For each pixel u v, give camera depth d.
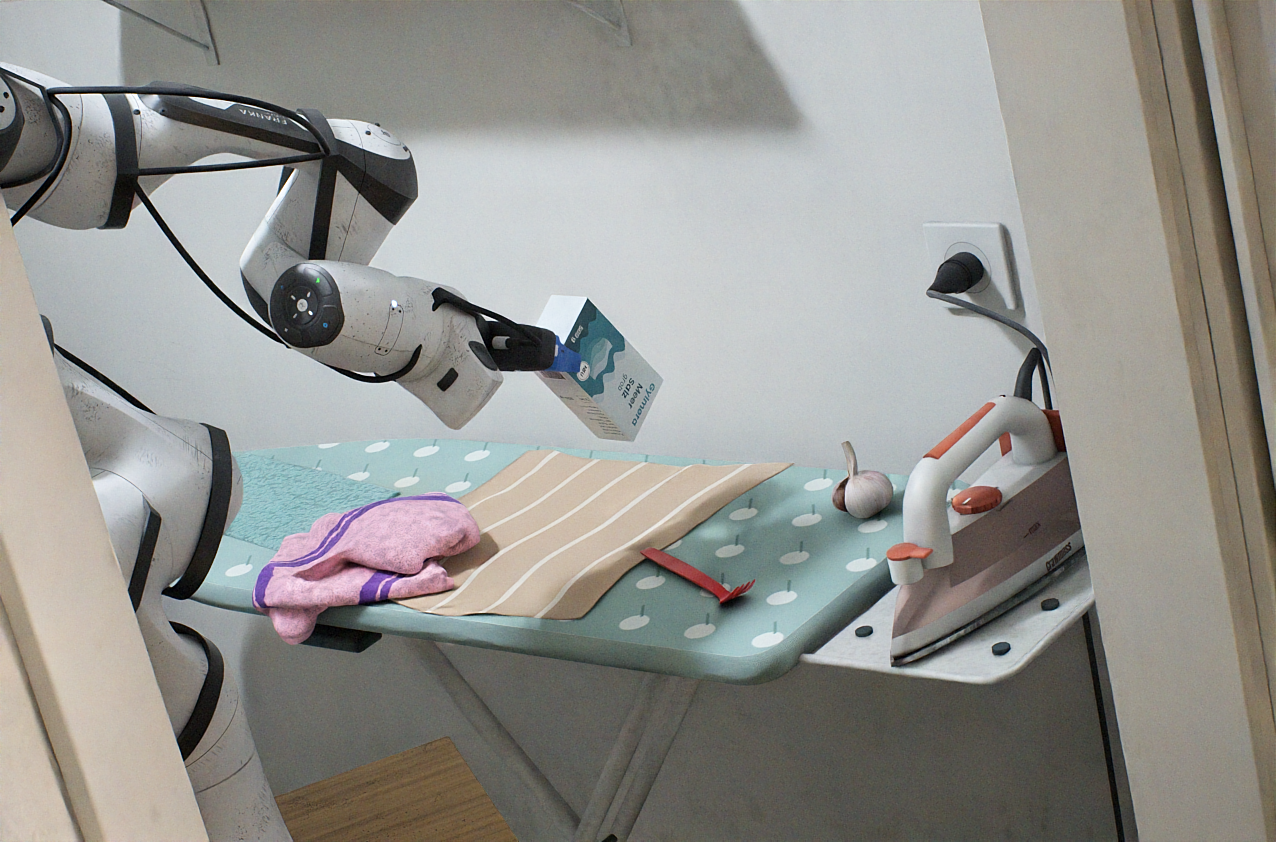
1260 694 1.877
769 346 2.796
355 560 2.701
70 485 1.086
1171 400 1.807
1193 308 1.785
